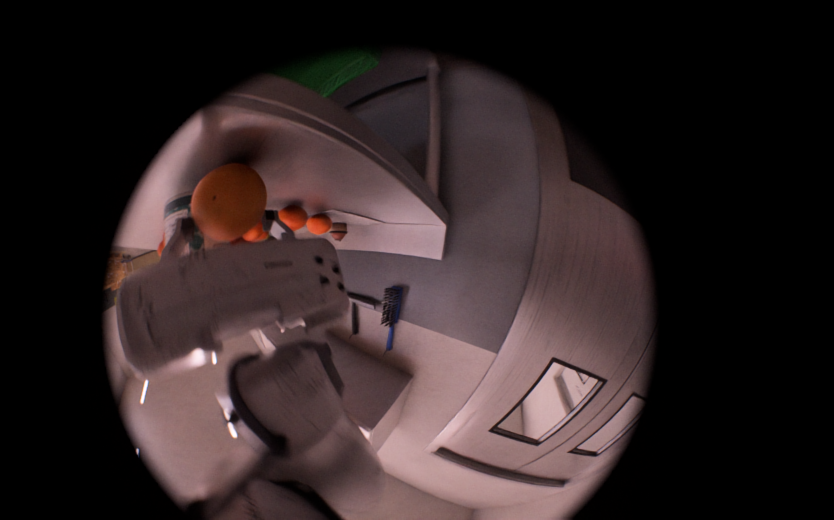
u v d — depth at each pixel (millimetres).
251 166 63
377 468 98
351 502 67
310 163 87
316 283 126
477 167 250
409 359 636
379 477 94
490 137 172
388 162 107
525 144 125
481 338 433
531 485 347
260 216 91
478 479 644
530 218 233
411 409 748
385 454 1287
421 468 1006
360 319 722
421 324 547
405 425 841
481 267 368
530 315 311
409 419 793
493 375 428
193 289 51
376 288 607
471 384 501
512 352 370
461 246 380
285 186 126
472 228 341
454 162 276
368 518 963
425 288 493
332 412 87
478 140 198
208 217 51
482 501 724
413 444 888
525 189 204
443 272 439
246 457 61
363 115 297
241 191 58
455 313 461
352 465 79
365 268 603
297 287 112
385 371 665
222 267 67
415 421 769
